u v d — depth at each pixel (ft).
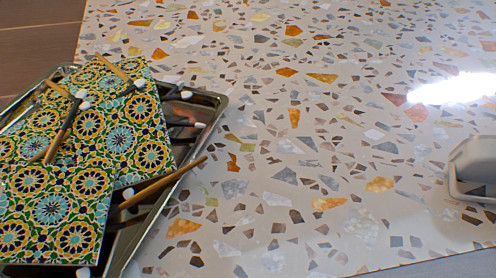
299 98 1.916
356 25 2.467
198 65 2.130
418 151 1.650
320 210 1.429
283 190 1.497
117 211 1.363
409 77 2.049
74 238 1.256
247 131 1.741
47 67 2.126
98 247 1.247
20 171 1.381
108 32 2.402
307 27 2.447
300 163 1.600
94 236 1.265
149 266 1.266
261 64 2.138
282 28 2.437
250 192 1.490
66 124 1.503
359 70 2.096
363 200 1.462
